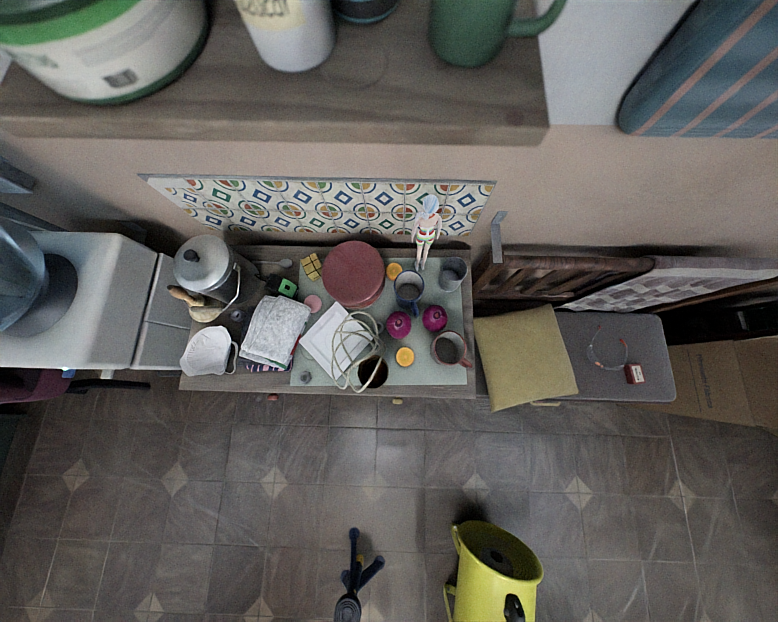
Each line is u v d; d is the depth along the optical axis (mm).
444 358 655
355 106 215
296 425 1379
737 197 558
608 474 1316
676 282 730
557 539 1254
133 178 553
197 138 228
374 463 1333
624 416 1377
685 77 283
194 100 217
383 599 1205
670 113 321
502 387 878
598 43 306
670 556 1236
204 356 653
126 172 536
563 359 888
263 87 220
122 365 597
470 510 1284
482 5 182
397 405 1396
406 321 614
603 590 1208
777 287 1083
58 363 517
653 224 664
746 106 311
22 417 1394
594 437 1355
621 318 1032
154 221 717
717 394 940
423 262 675
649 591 1206
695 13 260
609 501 1289
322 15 202
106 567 1239
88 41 178
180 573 1232
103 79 197
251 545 1258
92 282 553
